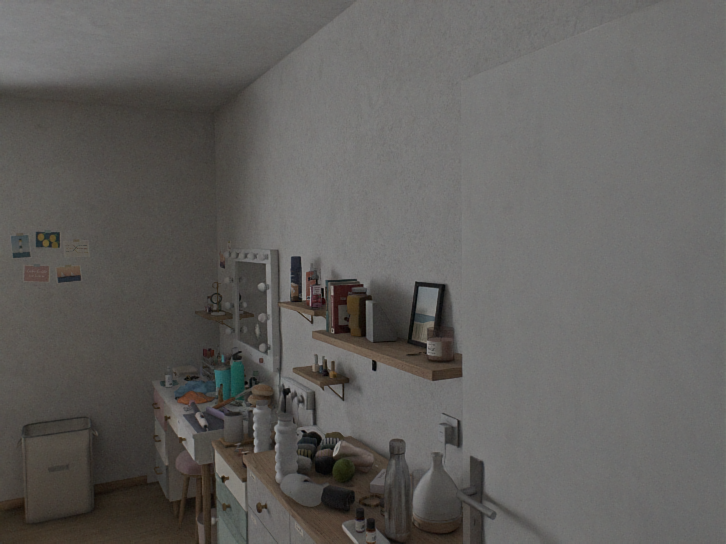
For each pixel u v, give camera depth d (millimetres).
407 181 2001
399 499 1536
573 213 1129
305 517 1702
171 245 4139
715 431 901
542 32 1440
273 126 3151
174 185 4133
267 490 1996
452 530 1600
